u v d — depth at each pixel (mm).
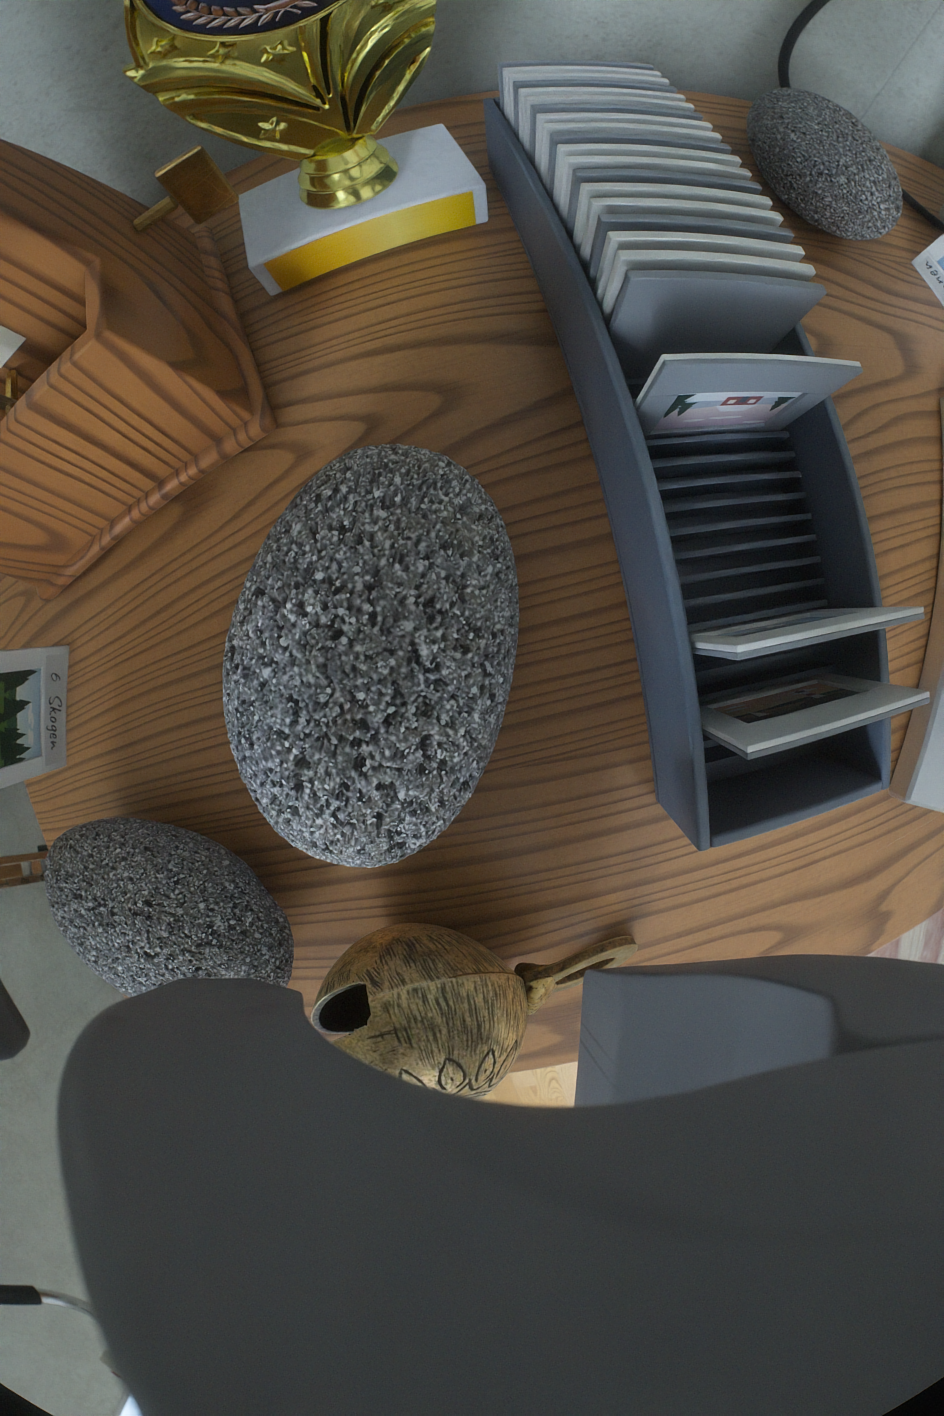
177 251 95
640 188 62
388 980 98
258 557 90
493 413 123
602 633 127
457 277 117
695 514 114
